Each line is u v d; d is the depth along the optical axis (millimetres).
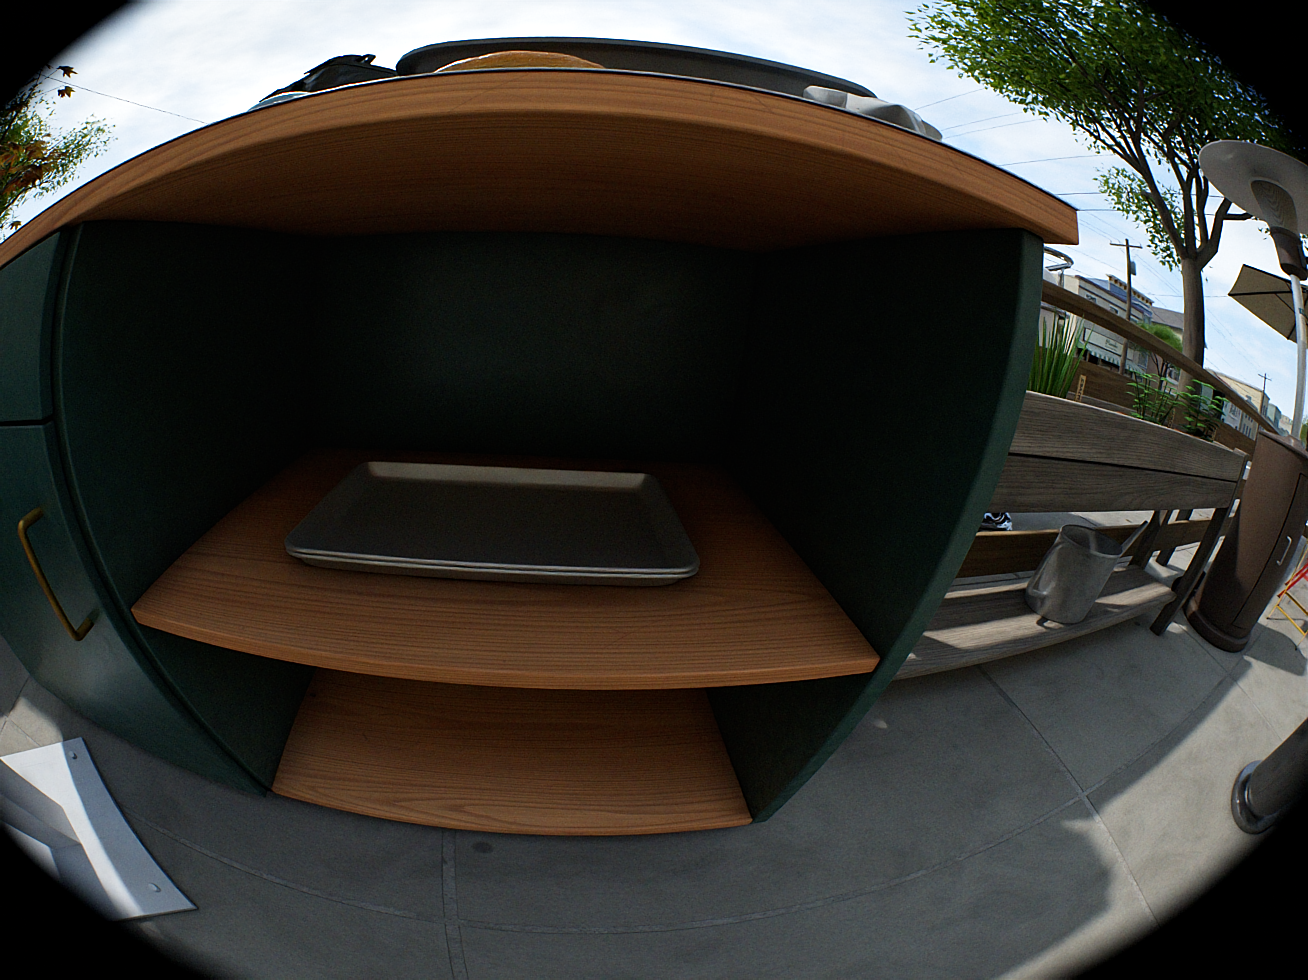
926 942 185
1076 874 202
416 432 722
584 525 532
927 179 189
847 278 441
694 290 679
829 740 395
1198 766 294
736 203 345
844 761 669
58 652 259
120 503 276
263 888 216
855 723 387
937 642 787
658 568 418
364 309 636
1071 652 914
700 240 600
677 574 422
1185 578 858
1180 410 1002
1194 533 1311
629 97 161
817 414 506
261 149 151
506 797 495
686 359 721
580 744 614
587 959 241
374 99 143
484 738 601
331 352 655
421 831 462
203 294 354
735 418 748
